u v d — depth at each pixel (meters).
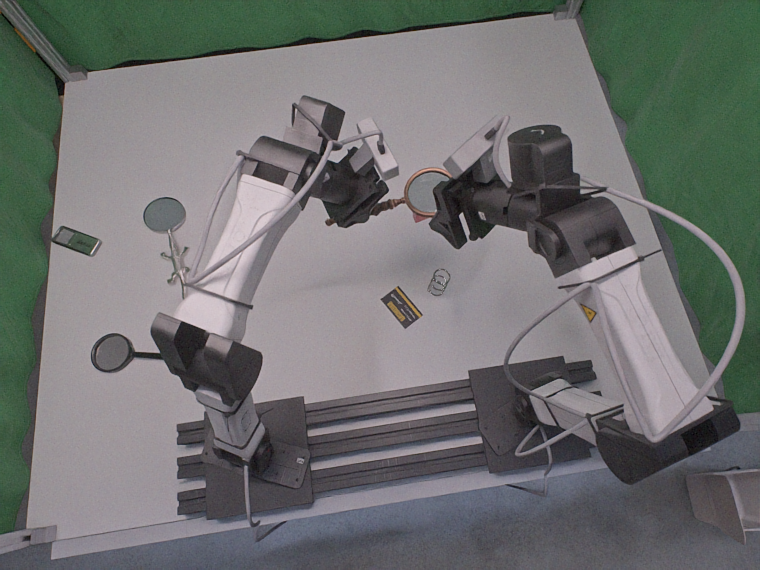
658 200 1.041
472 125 1.145
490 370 0.905
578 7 1.219
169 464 0.899
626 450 0.475
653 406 0.435
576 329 0.977
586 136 1.131
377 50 1.225
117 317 0.996
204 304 0.480
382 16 1.201
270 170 0.520
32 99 1.074
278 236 0.536
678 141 0.960
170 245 1.033
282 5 1.131
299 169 0.513
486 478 0.888
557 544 1.547
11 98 1.018
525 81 1.187
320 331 0.981
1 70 0.990
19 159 1.016
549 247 0.476
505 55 1.215
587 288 0.455
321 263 1.031
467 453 0.862
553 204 0.494
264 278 1.021
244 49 1.331
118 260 1.039
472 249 1.038
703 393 0.399
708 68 0.846
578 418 0.610
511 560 1.533
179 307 0.481
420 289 1.009
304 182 0.530
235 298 0.486
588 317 0.484
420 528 1.567
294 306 1.000
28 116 1.067
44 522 0.869
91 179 1.107
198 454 0.867
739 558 1.529
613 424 0.517
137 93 1.187
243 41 1.216
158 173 1.110
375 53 1.221
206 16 1.133
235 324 0.490
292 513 0.872
